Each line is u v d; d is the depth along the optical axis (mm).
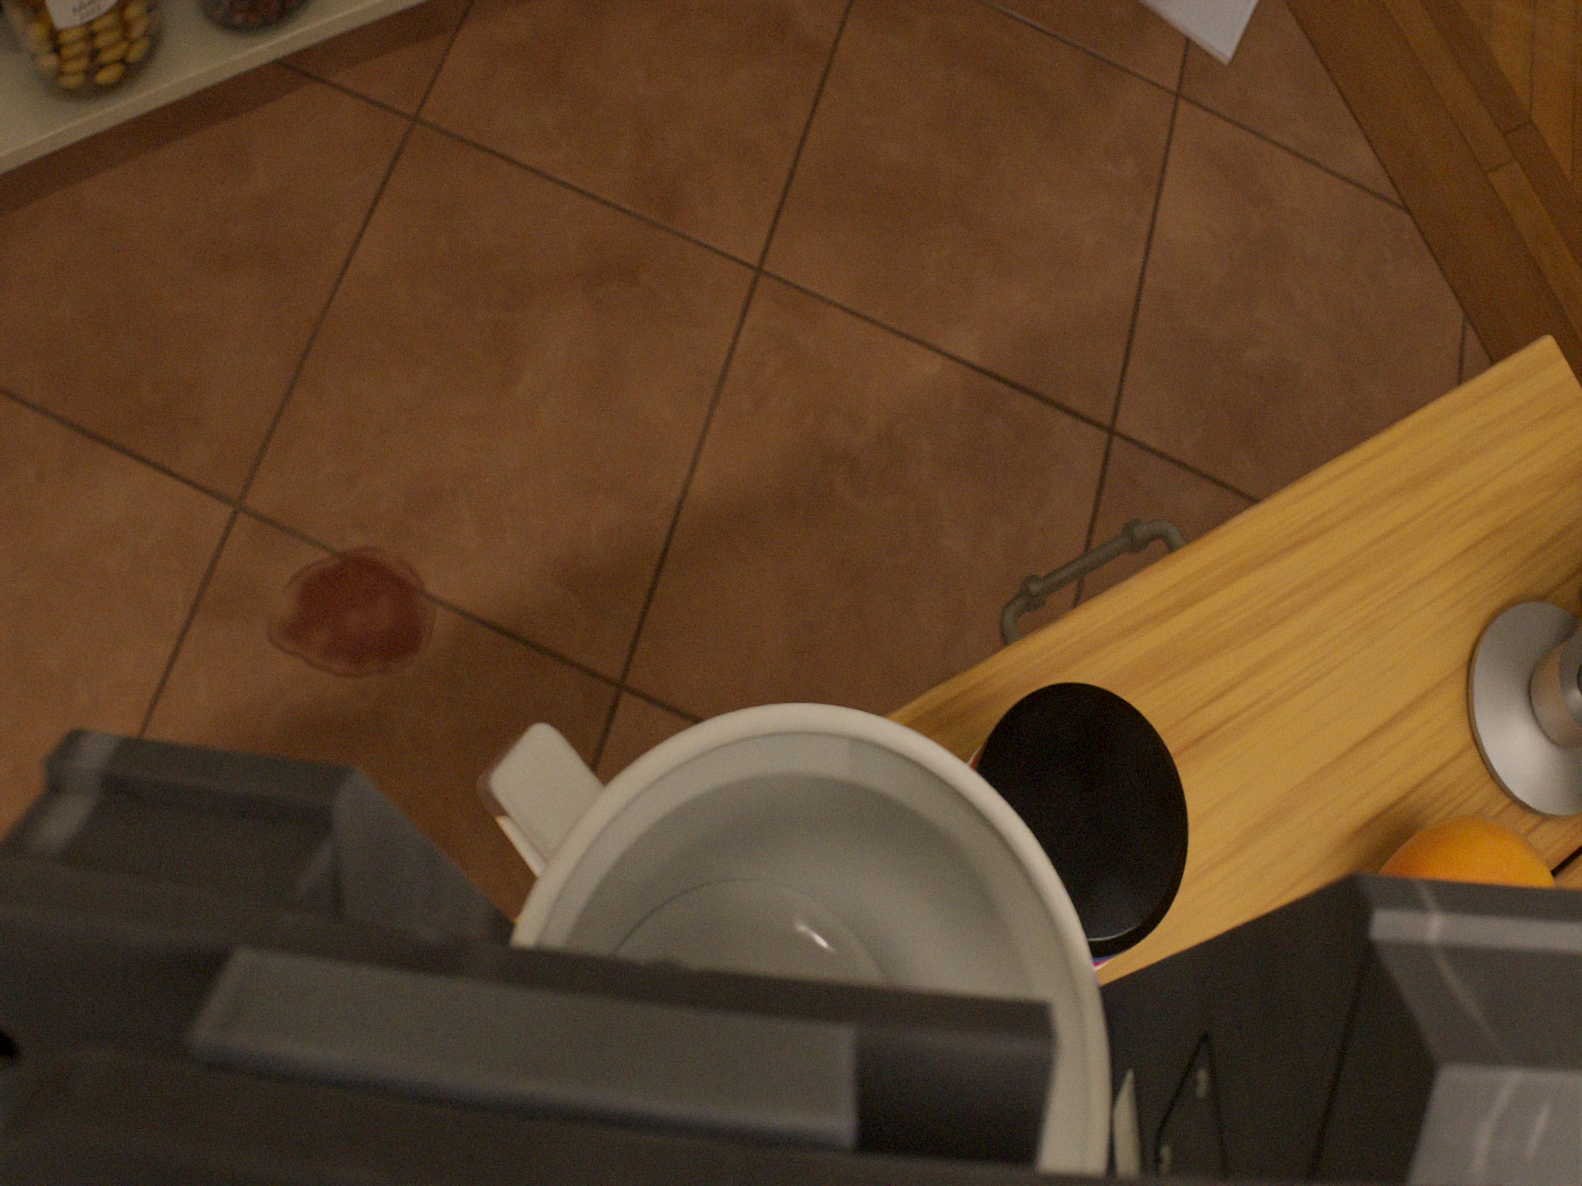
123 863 97
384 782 1289
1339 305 1623
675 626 1379
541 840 193
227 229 1448
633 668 1359
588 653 1357
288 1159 71
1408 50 1780
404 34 1558
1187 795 480
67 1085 73
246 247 1445
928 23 1666
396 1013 82
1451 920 105
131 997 87
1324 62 1747
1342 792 488
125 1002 87
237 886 97
